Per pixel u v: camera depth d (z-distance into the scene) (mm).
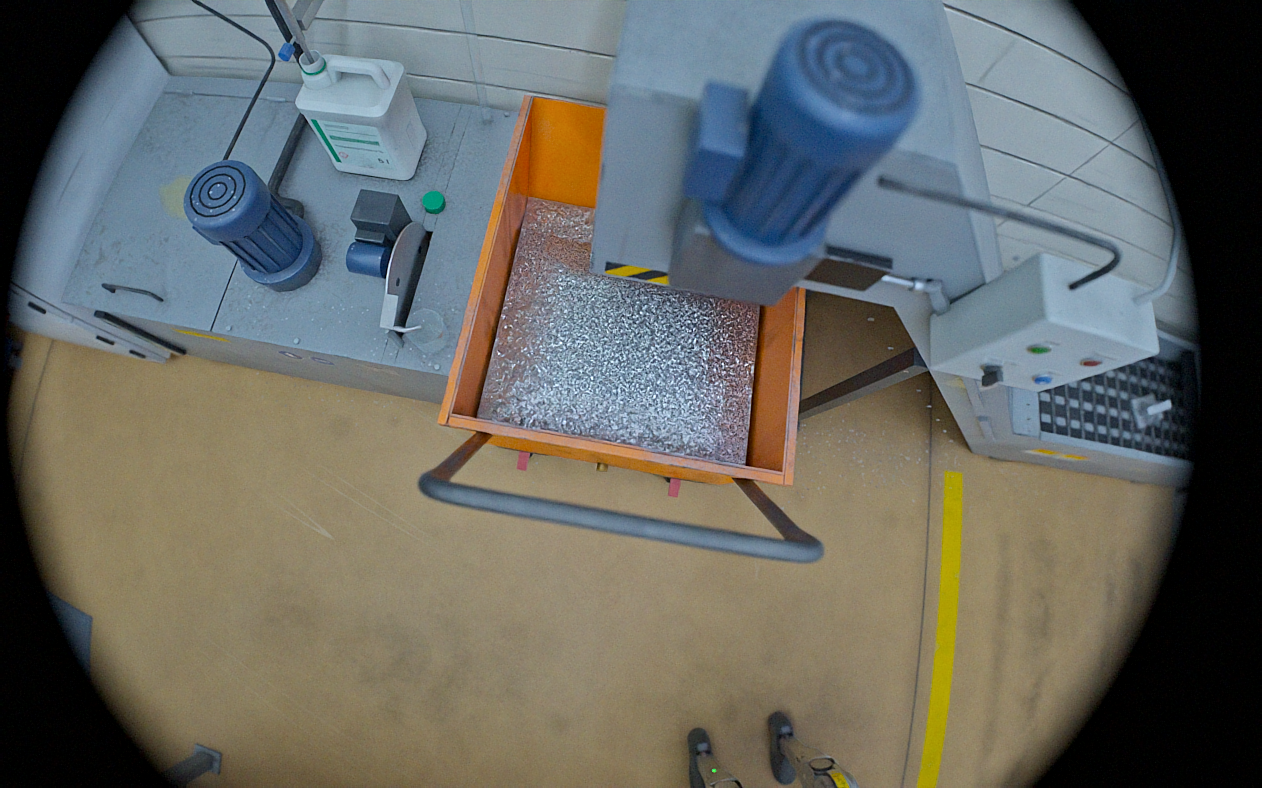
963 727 1394
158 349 1410
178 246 1067
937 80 495
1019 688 1431
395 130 1002
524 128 1090
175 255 1061
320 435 1496
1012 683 1434
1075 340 557
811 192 409
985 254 697
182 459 1445
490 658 1375
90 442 1430
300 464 1470
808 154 361
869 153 349
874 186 518
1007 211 444
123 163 1113
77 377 1477
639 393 1116
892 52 345
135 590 1334
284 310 1047
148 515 1394
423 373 1092
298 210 1064
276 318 1042
